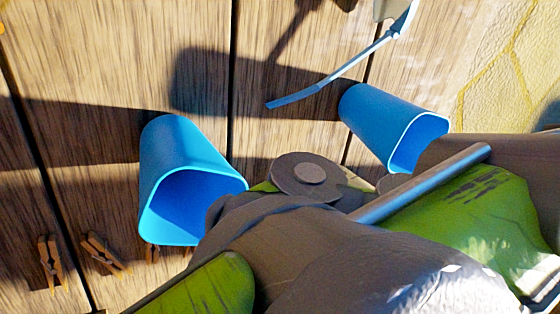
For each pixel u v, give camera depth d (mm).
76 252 293
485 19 615
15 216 249
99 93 229
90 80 221
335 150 383
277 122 319
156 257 329
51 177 245
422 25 337
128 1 207
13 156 225
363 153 411
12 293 285
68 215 269
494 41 1663
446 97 696
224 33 247
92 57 214
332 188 57
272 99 301
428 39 353
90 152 249
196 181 265
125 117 247
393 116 273
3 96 204
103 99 232
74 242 286
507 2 1542
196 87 260
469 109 1917
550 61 2052
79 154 246
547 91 2276
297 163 61
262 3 248
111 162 261
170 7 220
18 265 273
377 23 316
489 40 1640
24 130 223
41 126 223
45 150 233
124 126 250
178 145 206
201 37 241
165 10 219
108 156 257
